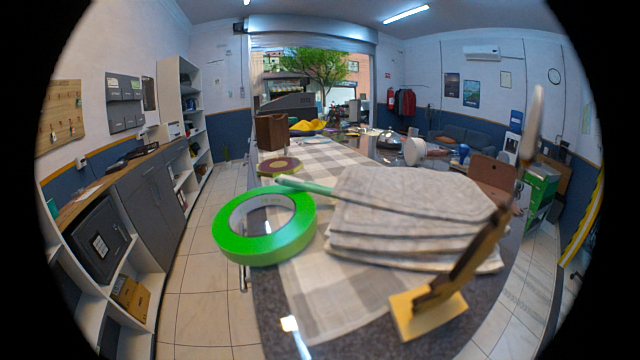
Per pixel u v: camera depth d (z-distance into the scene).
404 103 3.680
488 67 1.714
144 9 0.501
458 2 1.054
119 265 0.371
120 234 0.463
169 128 1.240
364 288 0.112
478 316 0.059
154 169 0.945
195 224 1.480
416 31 2.622
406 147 0.353
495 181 0.221
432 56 2.873
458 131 2.677
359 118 0.945
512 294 0.454
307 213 0.175
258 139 0.493
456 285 0.065
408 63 3.639
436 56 2.771
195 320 0.601
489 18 0.974
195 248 1.177
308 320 0.090
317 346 0.072
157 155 1.005
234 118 2.946
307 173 0.324
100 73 0.341
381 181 0.193
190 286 0.824
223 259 1.119
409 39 3.180
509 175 0.196
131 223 0.583
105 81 0.425
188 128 2.125
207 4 1.346
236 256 0.130
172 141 1.325
